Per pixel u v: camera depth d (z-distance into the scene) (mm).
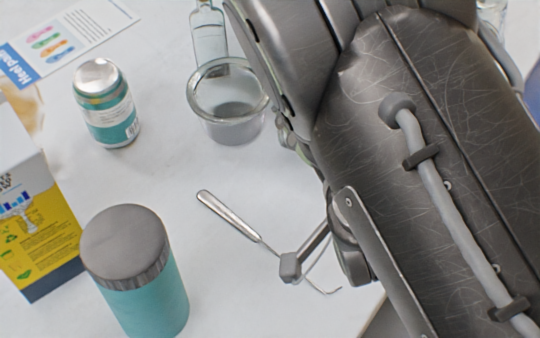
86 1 1010
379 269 254
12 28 984
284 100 259
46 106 895
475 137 229
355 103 239
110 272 563
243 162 834
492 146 229
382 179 237
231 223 778
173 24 981
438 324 236
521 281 220
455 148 228
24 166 576
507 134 233
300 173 822
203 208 796
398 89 233
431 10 243
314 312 717
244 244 767
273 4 237
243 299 728
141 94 903
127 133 828
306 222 782
